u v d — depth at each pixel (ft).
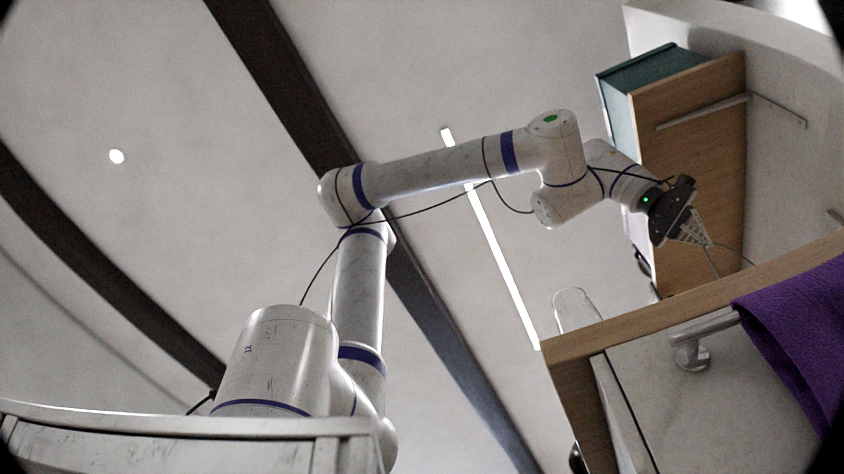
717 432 1.083
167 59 5.463
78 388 8.000
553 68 5.715
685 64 2.956
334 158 6.096
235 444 0.894
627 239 7.558
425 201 6.963
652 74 3.072
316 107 5.632
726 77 2.689
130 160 6.347
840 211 2.152
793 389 0.993
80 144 6.133
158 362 9.440
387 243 3.787
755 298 1.113
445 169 2.988
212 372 9.126
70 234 6.875
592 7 5.230
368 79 5.755
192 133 6.132
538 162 2.739
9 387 6.522
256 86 5.758
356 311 2.720
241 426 0.926
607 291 8.345
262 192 6.781
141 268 7.691
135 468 0.836
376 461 0.952
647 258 4.052
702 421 1.128
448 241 7.479
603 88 3.450
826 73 1.876
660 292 3.931
